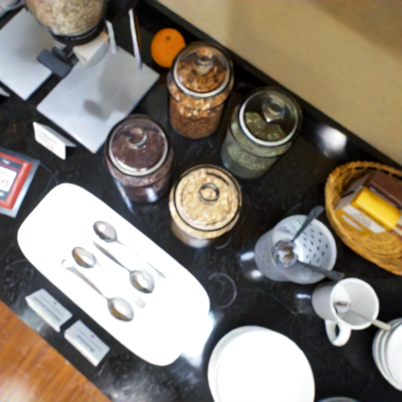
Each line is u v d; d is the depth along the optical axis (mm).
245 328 632
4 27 853
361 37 565
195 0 747
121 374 687
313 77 701
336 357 693
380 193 656
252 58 775
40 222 739
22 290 724
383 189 651
